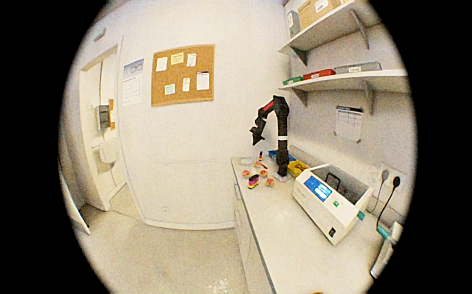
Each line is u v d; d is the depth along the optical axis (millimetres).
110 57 941
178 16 639
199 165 1044
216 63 856
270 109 761
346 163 483
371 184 290
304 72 797
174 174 1014
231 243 1087
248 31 819
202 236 1141
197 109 923
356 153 409
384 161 223
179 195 1077
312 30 422
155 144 908
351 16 171
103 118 1066
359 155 387
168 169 990
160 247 853
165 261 722
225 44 823
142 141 869
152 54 693
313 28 401
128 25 483
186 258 833
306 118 863
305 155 878
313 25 376
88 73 538
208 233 1194
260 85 974
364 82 229
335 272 142
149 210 1049
